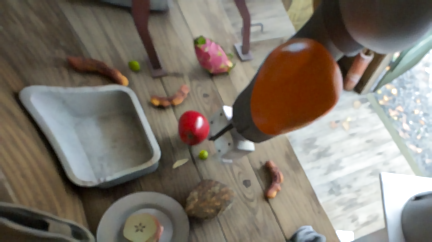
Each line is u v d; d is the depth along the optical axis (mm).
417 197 655
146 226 498
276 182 598
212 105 652
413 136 1938
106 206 528
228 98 668
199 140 564
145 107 617
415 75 2150
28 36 614
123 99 576
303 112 357
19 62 593
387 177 675
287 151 649
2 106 472
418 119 2000
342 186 1673
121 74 634
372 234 887
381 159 1801
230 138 471
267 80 349
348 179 1698
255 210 583
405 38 268
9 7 624
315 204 616
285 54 327
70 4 659
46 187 433
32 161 439
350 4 276
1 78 527
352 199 1656
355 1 266
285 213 595
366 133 1851
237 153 504
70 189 498
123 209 517
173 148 596
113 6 685
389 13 250
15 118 476
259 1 1321
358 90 1954
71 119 566
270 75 343
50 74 598
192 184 577
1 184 372
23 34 613
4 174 380
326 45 382
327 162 1712
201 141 573
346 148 1777
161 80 651
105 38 654
